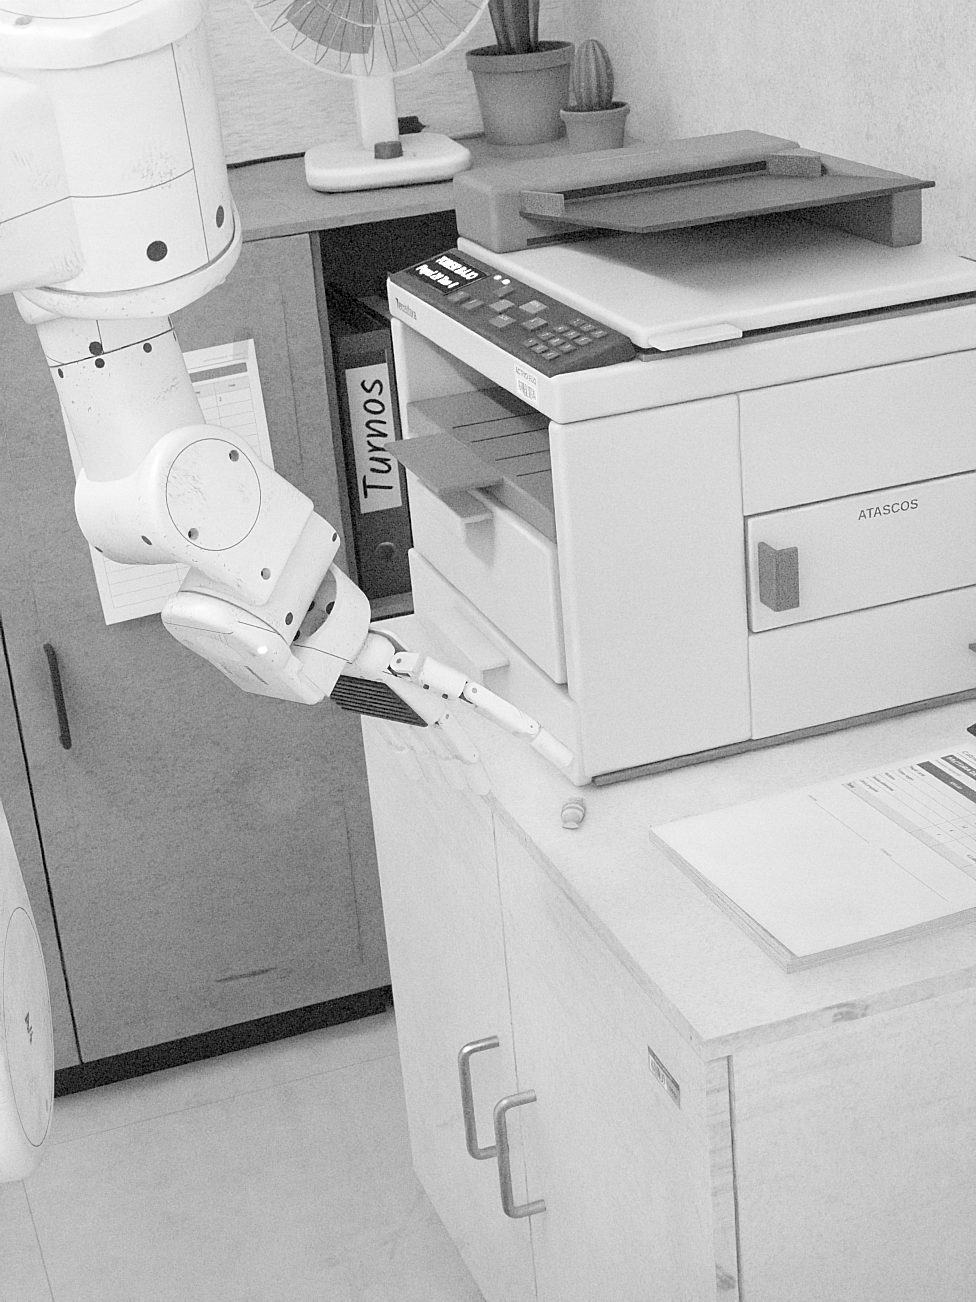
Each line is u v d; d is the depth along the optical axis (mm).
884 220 1719
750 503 1623
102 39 858
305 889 2542
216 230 944
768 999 1368
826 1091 1379
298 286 2291
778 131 2266
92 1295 2238
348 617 1329
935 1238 1456
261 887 2522
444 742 1441
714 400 1584
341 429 2456
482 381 1943
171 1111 2541
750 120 2323
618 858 1561
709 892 1490
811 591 1667
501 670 1786
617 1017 1491
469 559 1810
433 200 2316
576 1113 1638
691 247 1784
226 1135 2486
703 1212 1401
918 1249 1454
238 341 2288
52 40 857
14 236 894
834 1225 1421
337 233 2741
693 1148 1394
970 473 1682
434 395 1932
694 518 1611
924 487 1669
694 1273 1444
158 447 1208
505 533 1699
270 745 2463
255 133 2698
